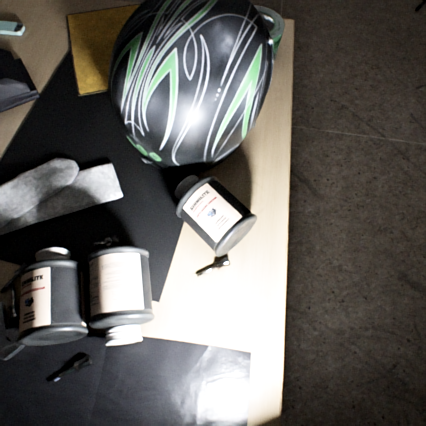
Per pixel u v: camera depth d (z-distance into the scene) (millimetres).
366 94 1796
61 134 688
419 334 1266
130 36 478
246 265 576
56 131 691
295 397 1168
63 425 470
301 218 1468
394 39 1997
